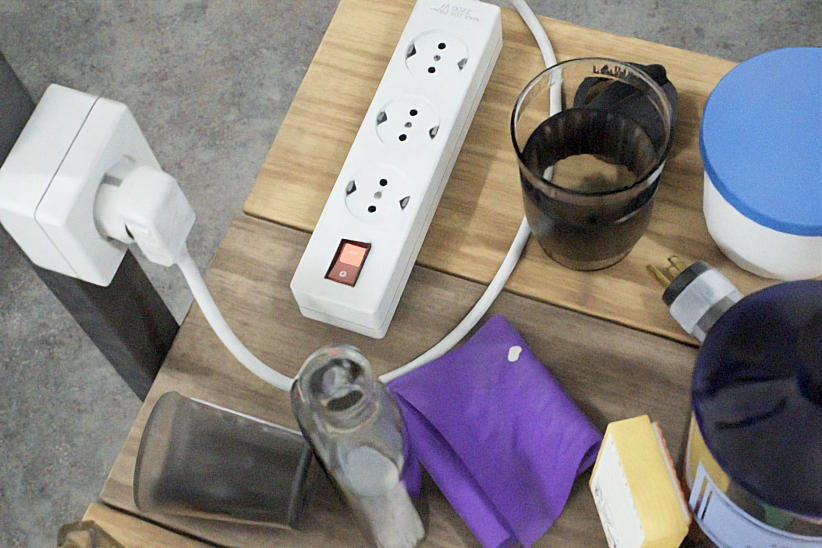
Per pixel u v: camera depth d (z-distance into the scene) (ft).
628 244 2.373
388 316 2.444
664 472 1.981
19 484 5.070
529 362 2.324
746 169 2.221
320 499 2.331
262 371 2.289
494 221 2.555
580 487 2.291
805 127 2.247
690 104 2.633
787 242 2.259
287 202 2.626
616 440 2.007
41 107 1.852
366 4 2.838
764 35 5.674
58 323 5.382
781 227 2.184
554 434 2.229
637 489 1.969
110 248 1.916
